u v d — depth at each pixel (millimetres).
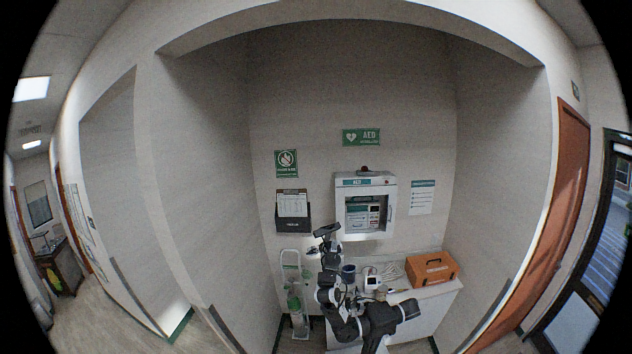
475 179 937
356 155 1217
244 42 1015
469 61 781
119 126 878
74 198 632
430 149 1165
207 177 761
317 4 346
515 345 483
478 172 904
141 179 463
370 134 1174
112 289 925
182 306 1381
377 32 993
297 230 1301
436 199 1247
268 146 1242
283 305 1621
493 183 760
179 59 489
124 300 900
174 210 536
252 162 1277
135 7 279
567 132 274
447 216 1273
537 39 204
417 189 1237
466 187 1041
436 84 1047
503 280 554
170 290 1292
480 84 749
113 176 850
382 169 1226
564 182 332
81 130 484
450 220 1238
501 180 690
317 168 1256
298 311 1288
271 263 1481
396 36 987
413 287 1037
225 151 925
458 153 1124
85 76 360
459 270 975
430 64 1014
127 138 988
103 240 669
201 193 711
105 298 997
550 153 332
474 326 645
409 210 1279
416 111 1112
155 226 506
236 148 1050
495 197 740
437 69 1017
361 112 1147
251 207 1241
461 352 673
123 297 875
